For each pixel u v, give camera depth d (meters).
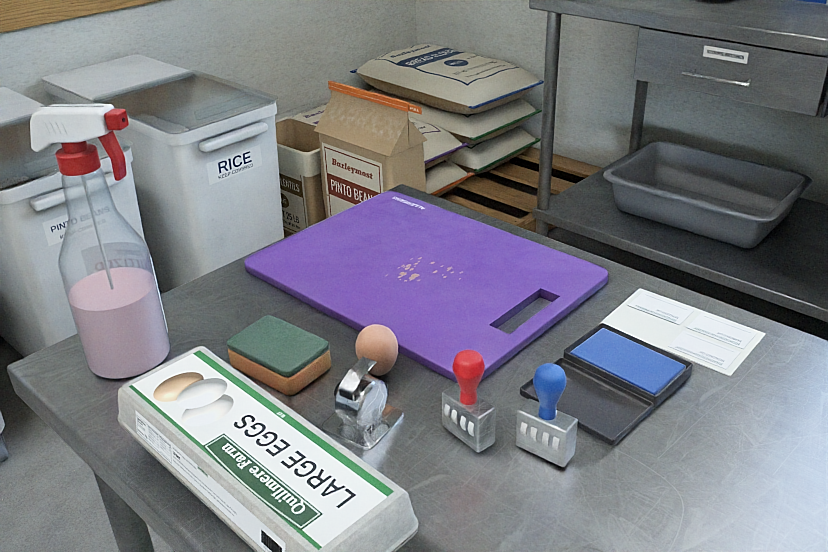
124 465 0.723
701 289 2.543
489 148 3.041
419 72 3.017
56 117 0.718
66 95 2.269
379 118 2.249
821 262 2.219
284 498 0.592
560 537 0.638
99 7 2.440
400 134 2.190
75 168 0.736
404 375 0.824
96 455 0.740
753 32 1.839
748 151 2.686
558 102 3.143
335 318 0.916
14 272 1.827
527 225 2.751
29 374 0.844
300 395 0.801
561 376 0.667
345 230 1.081
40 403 0.812
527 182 3.010
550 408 0.685
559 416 0.694
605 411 0.762
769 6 2.009
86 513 1.806
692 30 1.937
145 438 0.693
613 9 2.060
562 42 3.023
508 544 0.633
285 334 0.839
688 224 2.366
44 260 1.798
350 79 3.324
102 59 2.520
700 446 0.722
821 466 0.696
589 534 0.640
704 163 2.597
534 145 3.311
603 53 2.921
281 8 2.953
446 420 0.739
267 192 2.213
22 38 2.324
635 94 2.802
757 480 0.684
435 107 3.039
